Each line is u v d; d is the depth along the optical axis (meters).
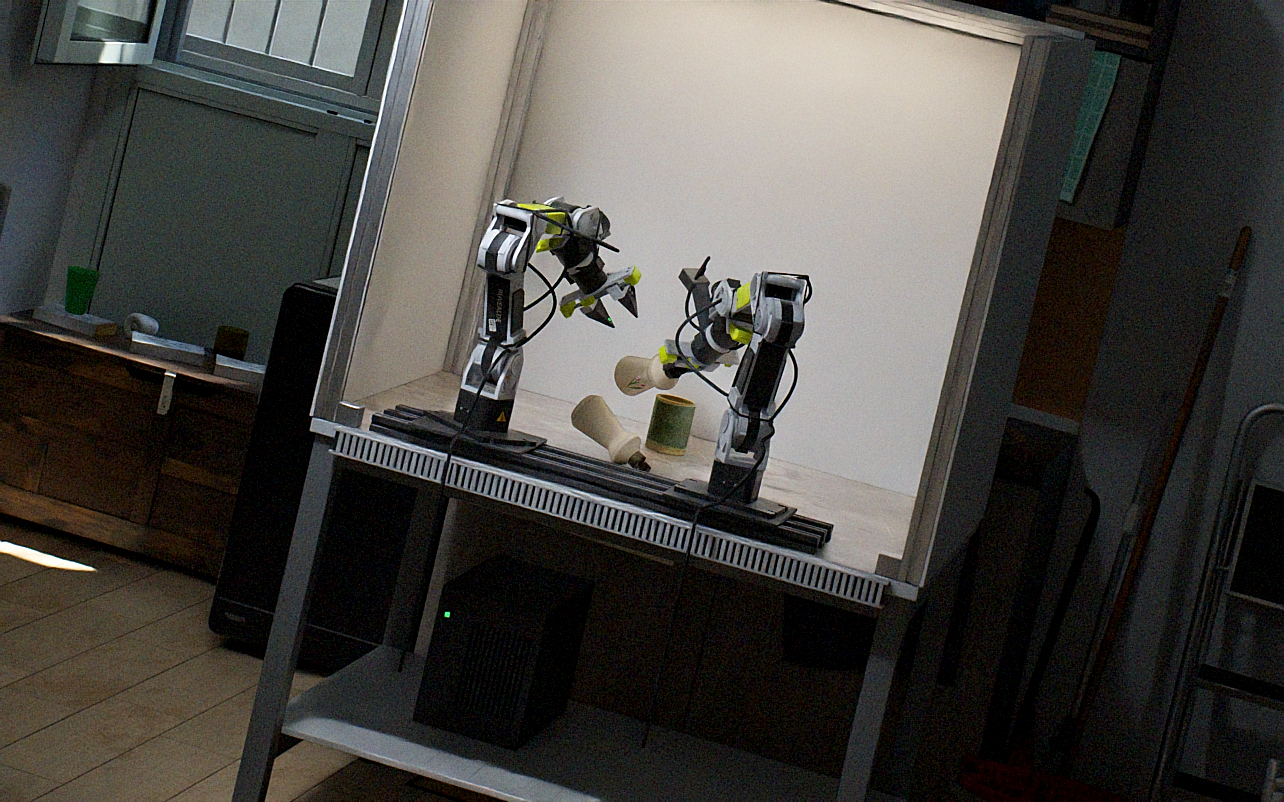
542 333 6.759
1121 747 7.370
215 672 7.175
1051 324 7.409
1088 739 7.388
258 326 8.365
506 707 6.211
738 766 6.475
